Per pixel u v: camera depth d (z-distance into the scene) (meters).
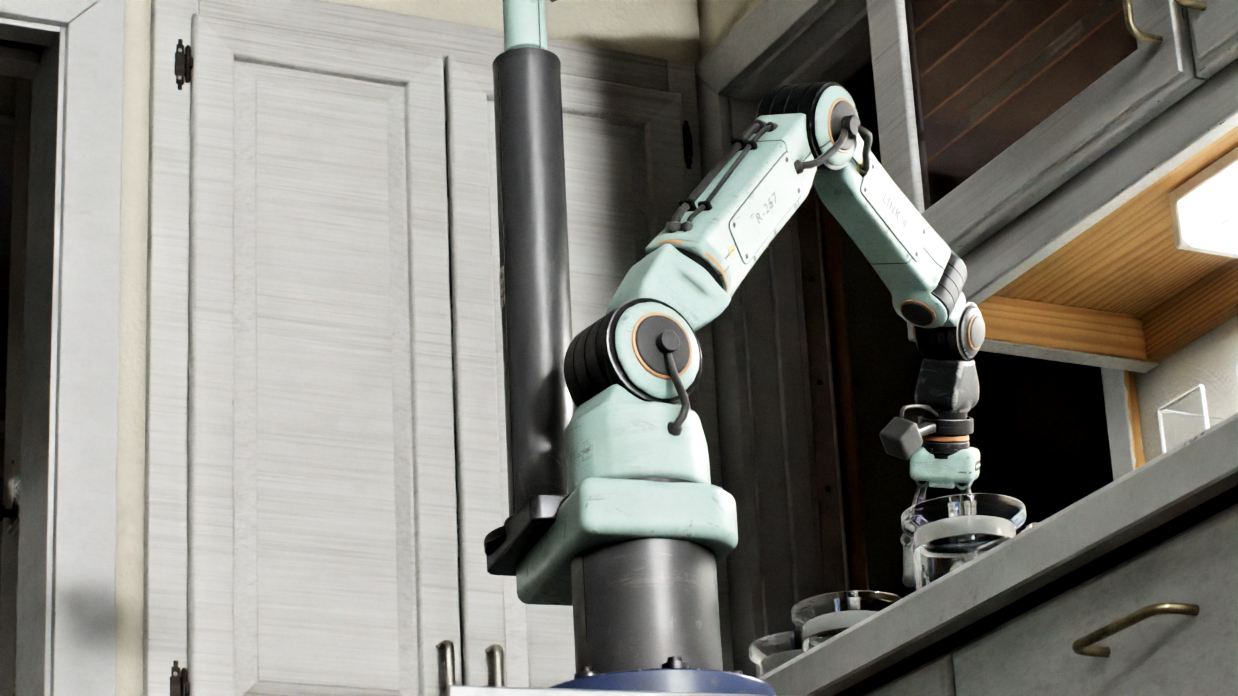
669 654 1.945
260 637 3.535
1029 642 2.107
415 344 3.770
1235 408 2.939
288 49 3.843
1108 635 1.963
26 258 3.773
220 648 3.507
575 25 4.106
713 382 3.971
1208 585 1.920
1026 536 2.091
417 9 4.001
